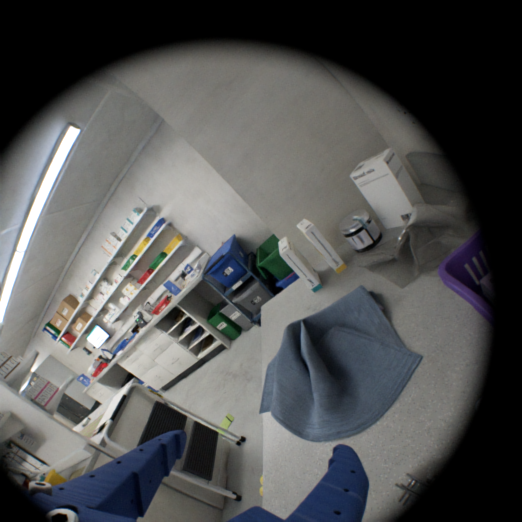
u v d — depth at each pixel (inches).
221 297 129.42
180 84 22.84
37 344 171.64
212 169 97.03
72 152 61.35
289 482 12.72
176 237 106.72
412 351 12.38
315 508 2.01
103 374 137.86
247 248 113.33
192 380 124.76
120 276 120.95
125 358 129.69
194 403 106.14
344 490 2.26
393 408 11.22
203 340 134.34
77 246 121.31
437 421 9.15
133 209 103.36
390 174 17.08
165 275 126.50
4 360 41.81
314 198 27.67
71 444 46.73
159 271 125.68
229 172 27.36
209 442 60.55
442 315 12.16
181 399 119.15
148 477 2.89
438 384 10.16
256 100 23.03
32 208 62.72
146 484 2.82
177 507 48.63
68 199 80.05
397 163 17.06
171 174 99.83
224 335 120.82
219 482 60.23
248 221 106.70
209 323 117.26
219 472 57.58
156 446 3.32
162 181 101.78
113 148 79.09
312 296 24.14
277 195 28.06
